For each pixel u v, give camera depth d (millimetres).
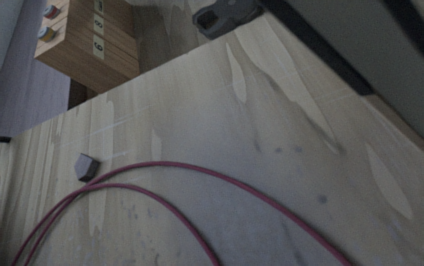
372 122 144
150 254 173
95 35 395
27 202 264
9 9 836
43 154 289
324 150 150
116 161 228
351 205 132
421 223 117
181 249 165
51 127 306
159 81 248
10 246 246
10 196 283
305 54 184
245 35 221
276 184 154
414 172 126
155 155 210
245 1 341
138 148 222
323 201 139
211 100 207
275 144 166
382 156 135
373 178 133
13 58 633
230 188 167
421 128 60
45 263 215
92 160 235
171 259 165
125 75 386
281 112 173
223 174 174
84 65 375
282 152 161
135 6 519
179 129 210
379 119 143
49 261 214
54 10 398
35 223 243
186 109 216
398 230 119
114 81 394
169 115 222
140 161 215
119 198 208
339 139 149
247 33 221
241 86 199
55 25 385
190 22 408
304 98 170
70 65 376
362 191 133
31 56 581
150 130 225
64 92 435
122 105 259
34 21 683
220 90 207
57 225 228
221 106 200
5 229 261
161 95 238
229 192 166
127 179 213
